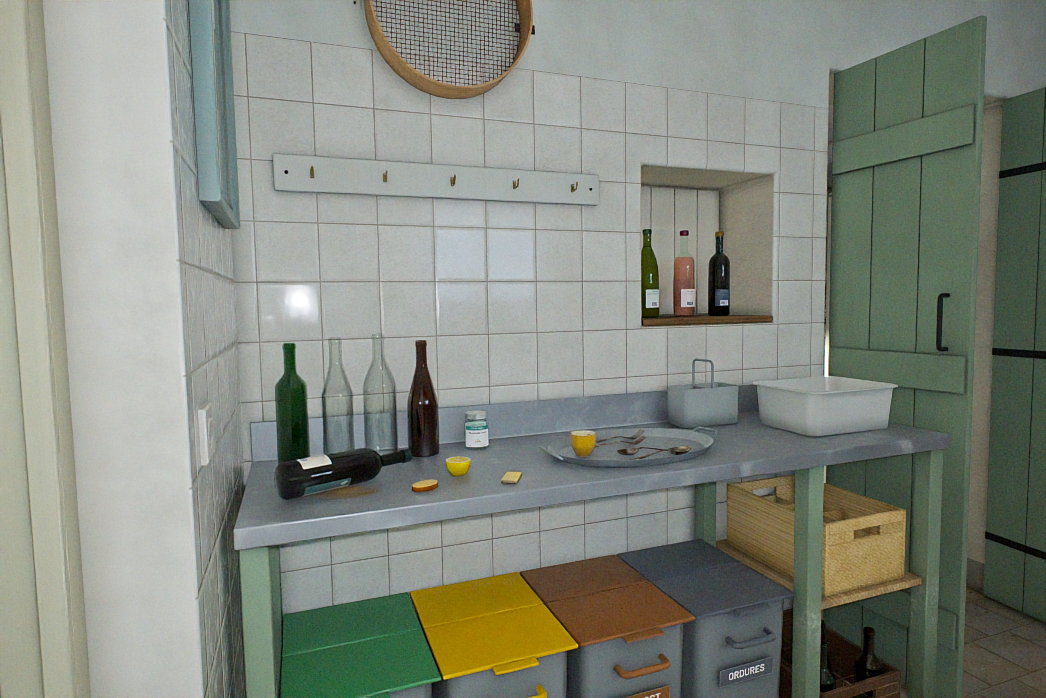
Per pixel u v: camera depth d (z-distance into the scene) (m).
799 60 2.056
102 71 0.736
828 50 2.098
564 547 1.852
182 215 0.817
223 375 1.188
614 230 1.847
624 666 1.435
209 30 0.957
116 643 0.778
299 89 1.512
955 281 1.784
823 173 2.123
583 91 1.783
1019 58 2.448
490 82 1.591
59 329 0.716
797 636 1.603
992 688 1.983
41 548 0.691
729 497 1.985
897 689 1.758
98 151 0.739
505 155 1.711
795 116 2.065
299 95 1.512
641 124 1.858
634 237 1.873
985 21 1.699
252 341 1.509
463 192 1.654
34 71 0.676
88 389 0.750
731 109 1.971
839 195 2.117
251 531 1.069
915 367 1.890
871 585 1.696
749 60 1.984
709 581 1.669
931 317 1.851
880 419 1.760
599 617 1.488
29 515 0.695
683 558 1.819
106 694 0.777
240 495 1.412
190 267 0.862
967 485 1.791
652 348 1.920
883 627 2.038
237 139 1.470
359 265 1.588
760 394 1.852
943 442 1.690
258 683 1.103
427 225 1.645
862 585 1.682
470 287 1.698
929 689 1.755
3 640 0.694
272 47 1.484
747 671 1.557
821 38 2.084
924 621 1.737
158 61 0.756
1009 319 2.438
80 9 0.724
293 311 1.538
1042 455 2.340
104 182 0.743
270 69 1.486
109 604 0.773
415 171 1.605
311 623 1.480
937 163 1.815
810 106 2.085
